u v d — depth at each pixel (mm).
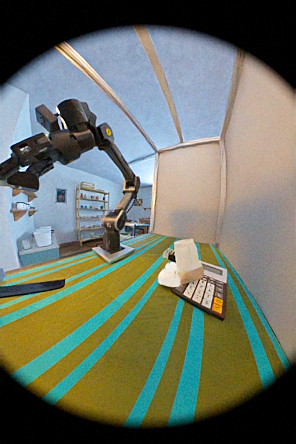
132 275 230
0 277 77
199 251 425
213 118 568
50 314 79
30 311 67
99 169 2159
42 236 733
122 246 397
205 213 558
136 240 562
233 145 272
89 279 187
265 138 94
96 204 2827
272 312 60
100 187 2824
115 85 352
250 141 152
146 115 695
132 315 117
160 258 343
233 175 323
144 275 234
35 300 87
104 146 200
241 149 214
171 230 721
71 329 72
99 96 429
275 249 97
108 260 267
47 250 768
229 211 382
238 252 244
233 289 157
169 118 709
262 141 106
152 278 223
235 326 76
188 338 78
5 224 374
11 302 59
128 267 267
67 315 89
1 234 347
